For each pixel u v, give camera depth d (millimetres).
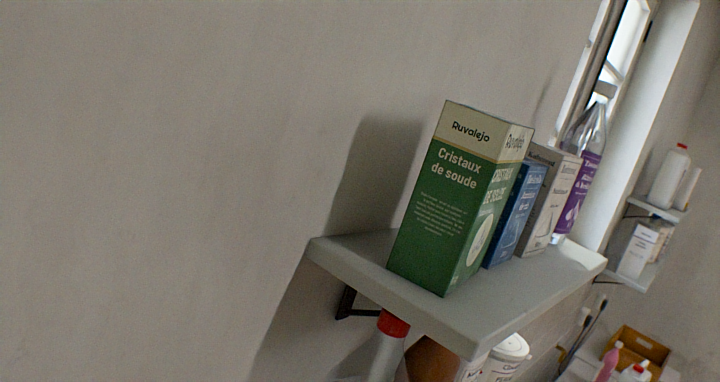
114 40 286
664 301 3375
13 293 298
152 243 371
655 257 2672
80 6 262
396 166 591
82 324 349
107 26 279
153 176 349
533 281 623
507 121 447
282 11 374
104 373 382
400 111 551
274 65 391
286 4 374
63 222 308
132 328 388
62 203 302
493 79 689
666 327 3372
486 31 620
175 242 389
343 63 450
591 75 1477
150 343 409
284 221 480
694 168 2420
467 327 442
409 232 491
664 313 3377
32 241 296
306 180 480
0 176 265
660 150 2477
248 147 407
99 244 336
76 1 259
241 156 405
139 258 367
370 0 441
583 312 2423
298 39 398
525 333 1584
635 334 2956
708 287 3209
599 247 2100
